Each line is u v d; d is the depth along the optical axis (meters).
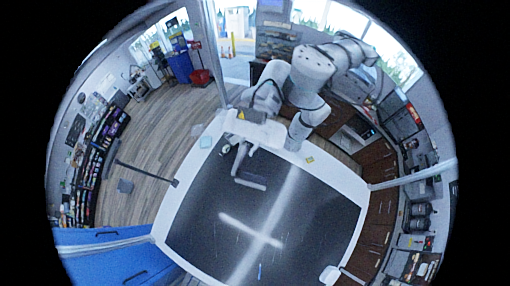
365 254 0.766
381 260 0.488
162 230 0.652
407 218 0.480
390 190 0.771
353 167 1.592
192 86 1.996
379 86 0.546
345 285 0.726
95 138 0.940
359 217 0.666
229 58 2.340
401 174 0.641
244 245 0.644
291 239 0.650
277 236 0.655
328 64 0.118
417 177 0.203
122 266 0.291
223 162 0.750
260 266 0.605
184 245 0.634
